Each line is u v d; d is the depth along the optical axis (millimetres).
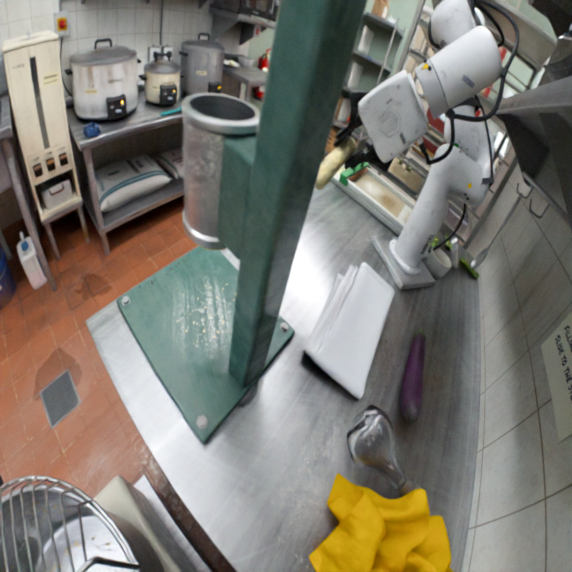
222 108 262
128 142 1795
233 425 355
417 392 429
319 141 191
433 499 355
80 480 784
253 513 291
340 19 130
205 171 231
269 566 256
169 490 917
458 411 484
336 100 180
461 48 267
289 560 266
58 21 881
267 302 272
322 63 140
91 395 1009
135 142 1852
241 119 267
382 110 365
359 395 427
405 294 678
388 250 753
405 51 944
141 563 311
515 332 506
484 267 908
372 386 467
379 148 401
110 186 1460
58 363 1014
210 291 470
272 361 432
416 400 413
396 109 355
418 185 1385
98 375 1078
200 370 375
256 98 2671
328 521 308
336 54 147
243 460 330
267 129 174
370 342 472
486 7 753
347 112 3230
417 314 642
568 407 249
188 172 241
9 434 713
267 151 181
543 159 655
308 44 131
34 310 1098
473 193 548
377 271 700
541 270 486
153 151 2052
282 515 299
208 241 276
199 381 364
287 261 263
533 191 683
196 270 490
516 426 359
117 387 326
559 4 410
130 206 1578
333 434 390
